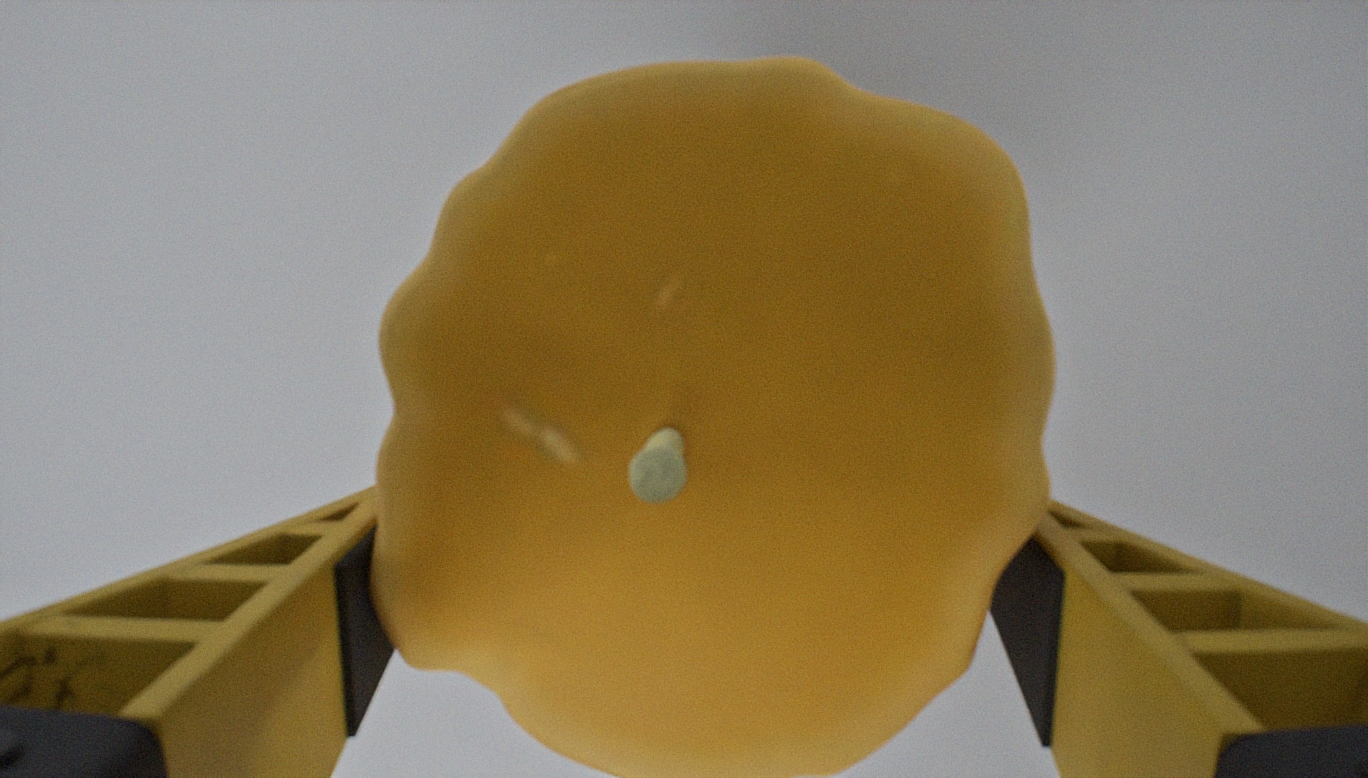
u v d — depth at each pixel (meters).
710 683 0.115
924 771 0.242
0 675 0.091
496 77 0.243
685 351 0.113
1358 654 0.089
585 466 0.115
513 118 0.243
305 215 0.249
